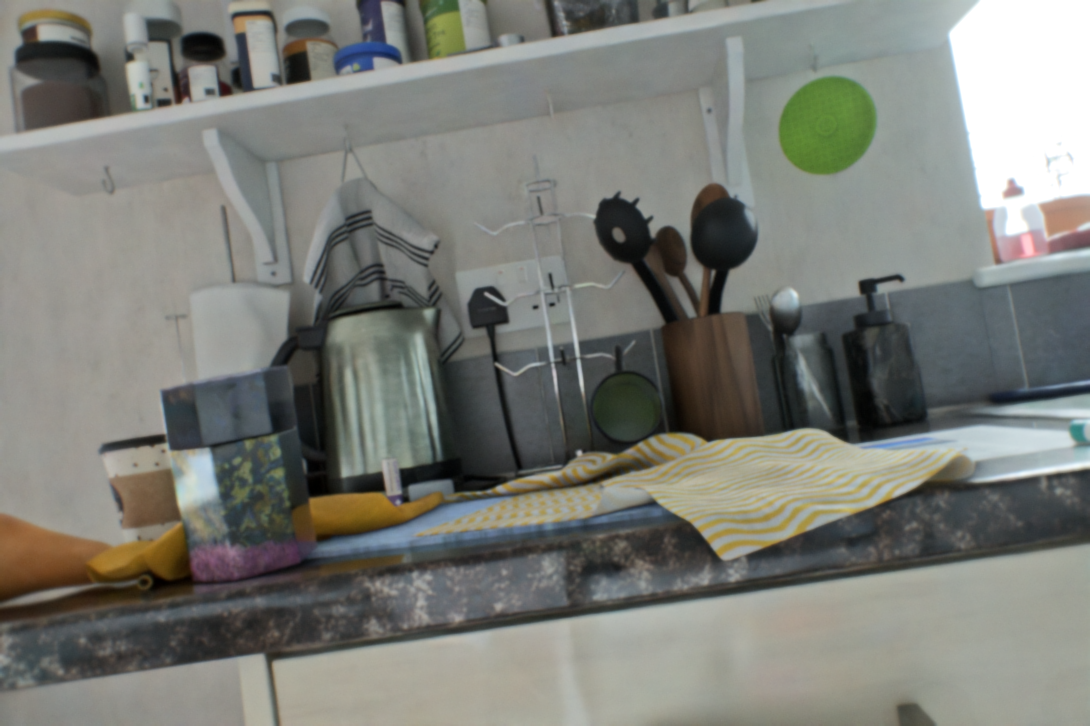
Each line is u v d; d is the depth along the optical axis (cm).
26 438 117.3
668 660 51.9
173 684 114.3
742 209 91.2
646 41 95.9
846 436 93.6
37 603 60.1
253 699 53.3
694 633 51.9
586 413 99.6
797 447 68.5
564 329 113.6
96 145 101.2
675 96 114.4
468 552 52.4
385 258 106.3
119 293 117.6
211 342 102.5
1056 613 50.7
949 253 111.0
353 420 96.7
